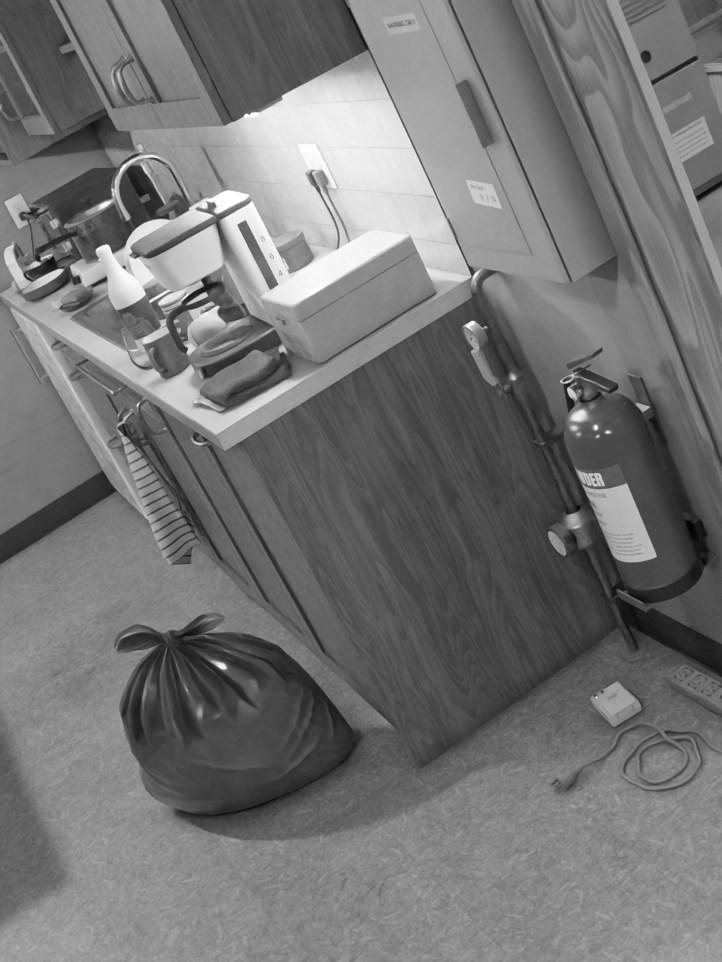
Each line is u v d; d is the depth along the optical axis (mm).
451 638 2946
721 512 2382
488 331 2692
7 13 3844
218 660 2981
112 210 4325
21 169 4971
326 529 2771
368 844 2838
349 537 2796
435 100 2225
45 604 4710
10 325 5080
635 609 3029
